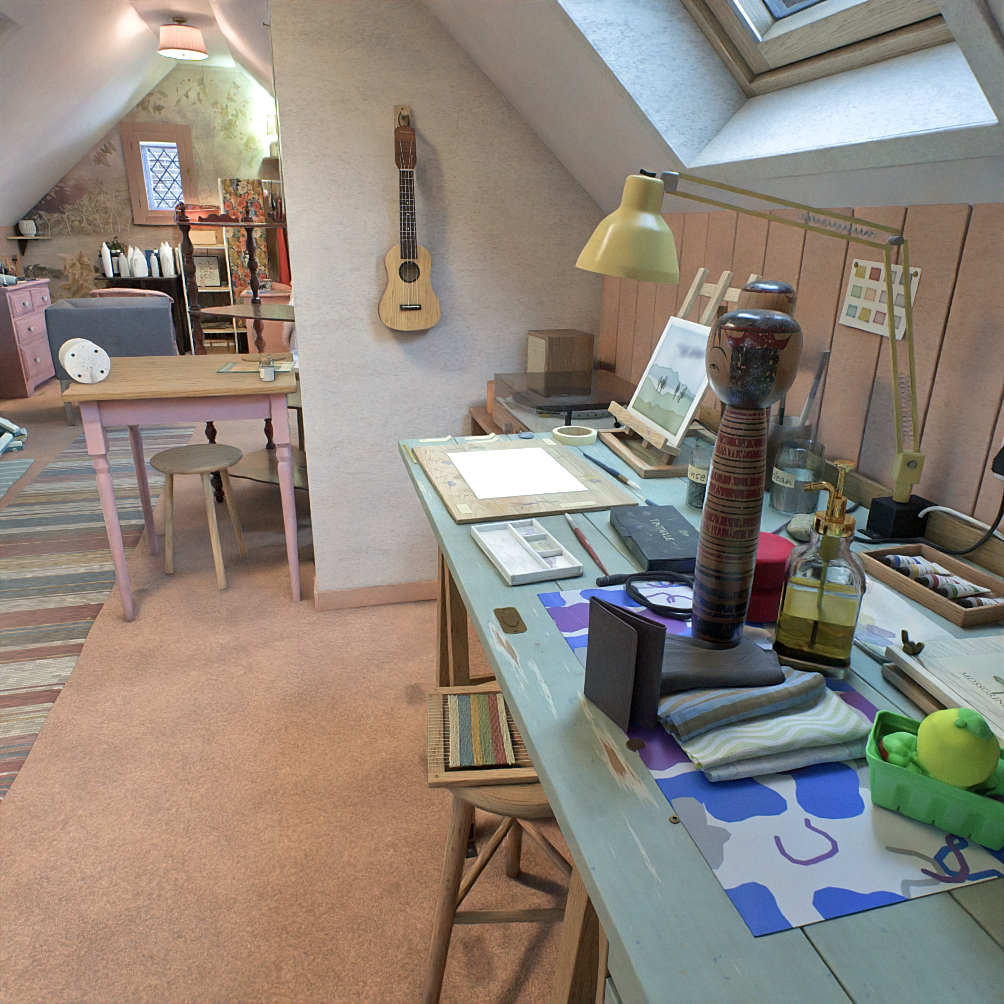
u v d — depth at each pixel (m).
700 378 1.364
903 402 1.088
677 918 0.499
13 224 6.684
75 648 2.239
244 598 2.563
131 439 2.704
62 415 4.920
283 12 1.896
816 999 0.447
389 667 2.177
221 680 2.102
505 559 1.018
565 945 0.828
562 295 2.333
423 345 2.277
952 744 0.528
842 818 0.584
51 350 4.486
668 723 0.661
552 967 1.302
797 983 0.457
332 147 2.029
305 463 3.473
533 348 2.243
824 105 1.264
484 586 0.954
